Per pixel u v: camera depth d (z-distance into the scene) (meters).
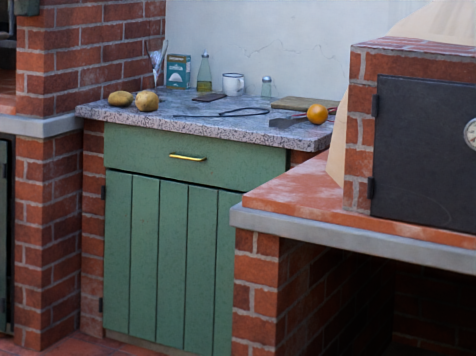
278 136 2.610
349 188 1.960
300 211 1.998
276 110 3.005
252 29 3.306
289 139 2.594
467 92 1.806
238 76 3.238
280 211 2.021
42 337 2.927
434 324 2.946
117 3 3.164
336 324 2.457
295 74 3.239
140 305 2.929
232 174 2.725
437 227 1.874
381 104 1.893
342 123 2.235
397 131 1.882
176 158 2.814
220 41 3.373
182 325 2.858
